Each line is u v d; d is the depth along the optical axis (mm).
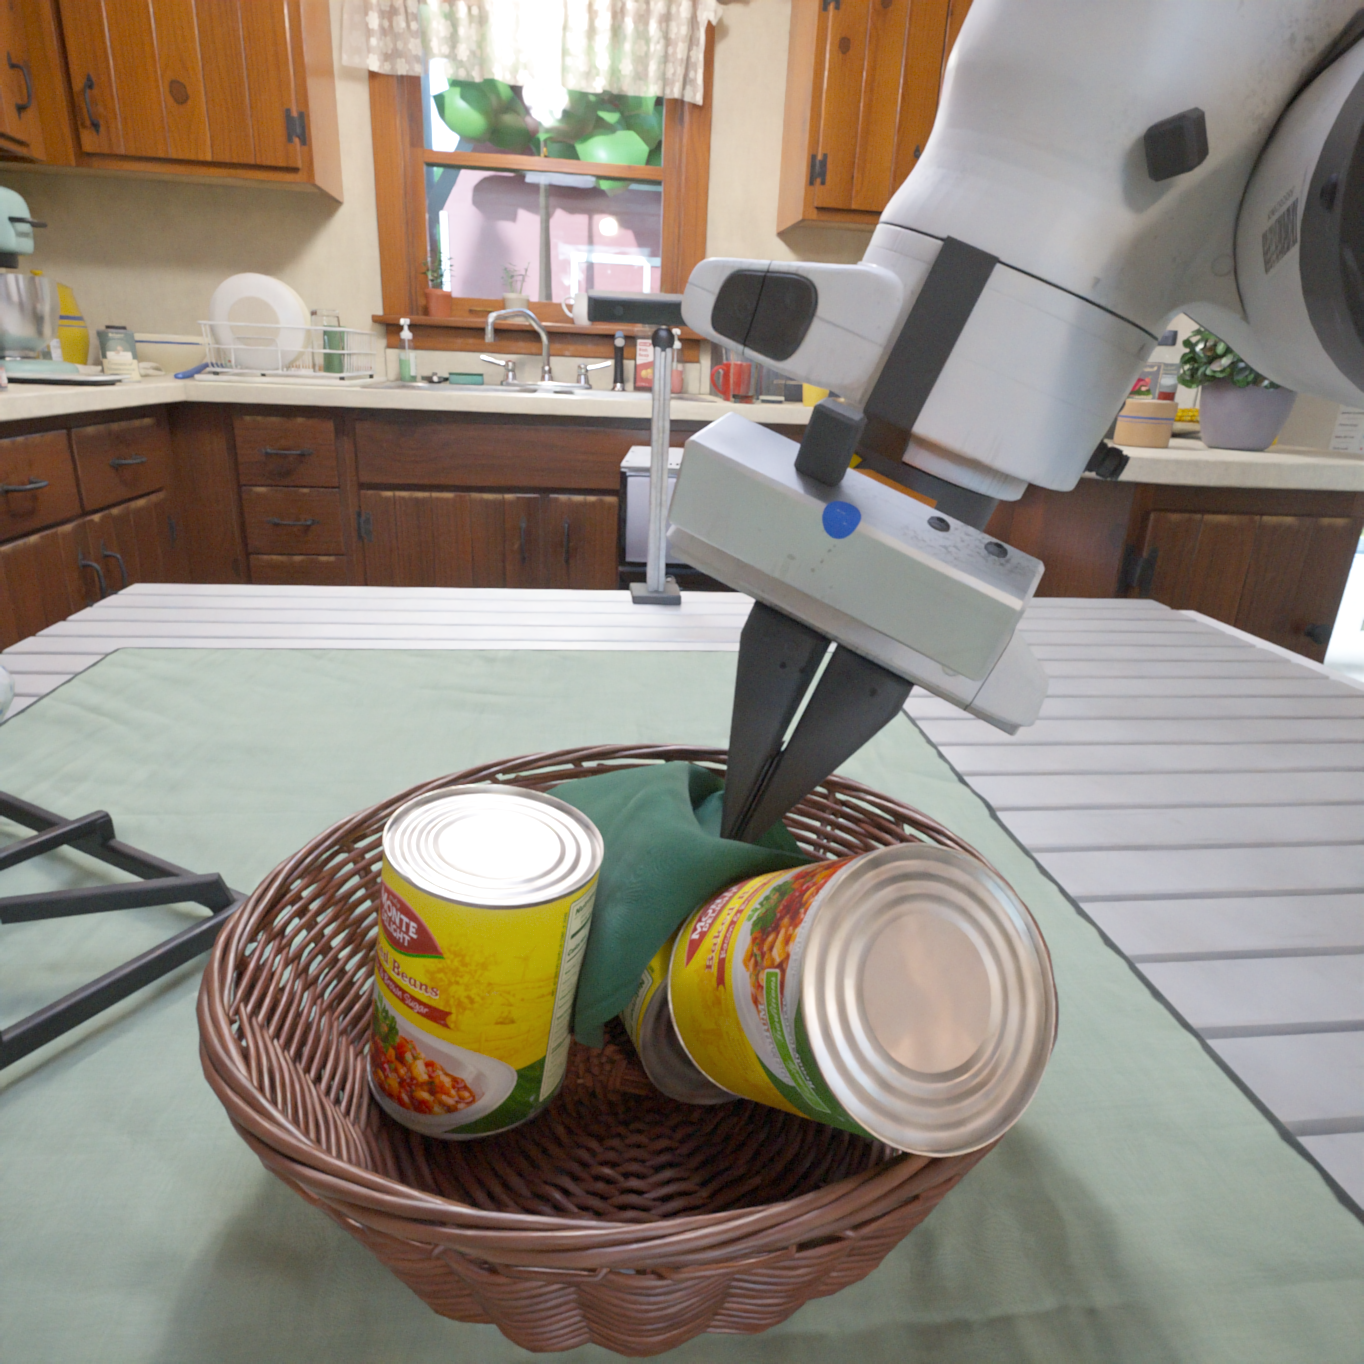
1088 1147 340
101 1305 268
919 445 256
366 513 2117
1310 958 462
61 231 2355
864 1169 320
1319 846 577
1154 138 205
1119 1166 333
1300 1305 285
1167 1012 416
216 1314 267
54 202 2332
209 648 846
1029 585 206
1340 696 873
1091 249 221
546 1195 302
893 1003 227
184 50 2002
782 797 330
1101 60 206
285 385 2030
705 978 276
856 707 306
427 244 2531
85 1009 364
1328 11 207
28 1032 345
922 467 258
